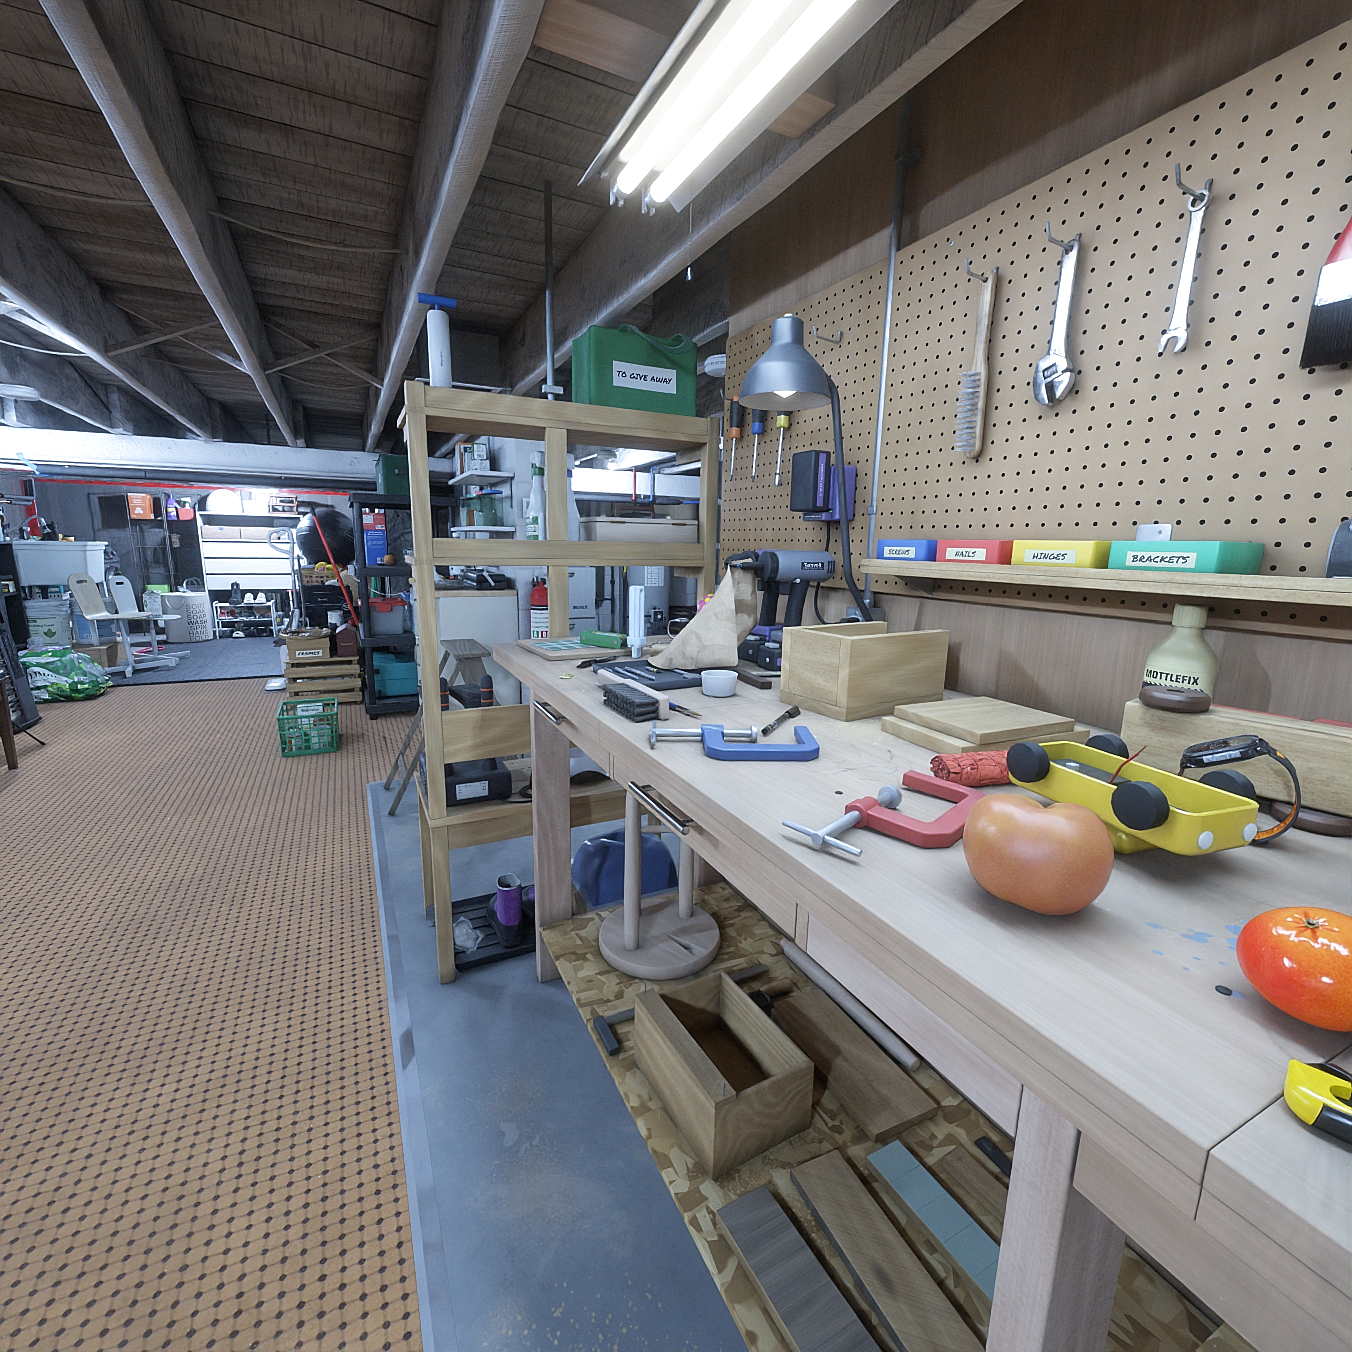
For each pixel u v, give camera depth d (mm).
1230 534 758
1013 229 967
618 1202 1158
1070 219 893
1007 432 999
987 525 1041
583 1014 1383
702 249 1311
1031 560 870
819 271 1389
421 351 2404
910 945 417
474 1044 1513
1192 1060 321
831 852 532
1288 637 739
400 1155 1231
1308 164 676
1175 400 798
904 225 1180
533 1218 1128
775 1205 971
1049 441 942
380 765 3335
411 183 1459
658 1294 1017
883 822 562
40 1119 1291
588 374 1653
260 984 1692
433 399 1457
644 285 1497
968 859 459
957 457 1083
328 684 4420
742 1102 1029
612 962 1533
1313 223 676
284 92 1226
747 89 769
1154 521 828
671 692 1092
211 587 7356
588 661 1295
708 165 961
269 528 7512
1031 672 1021
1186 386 786
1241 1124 287
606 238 1654
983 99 1025
